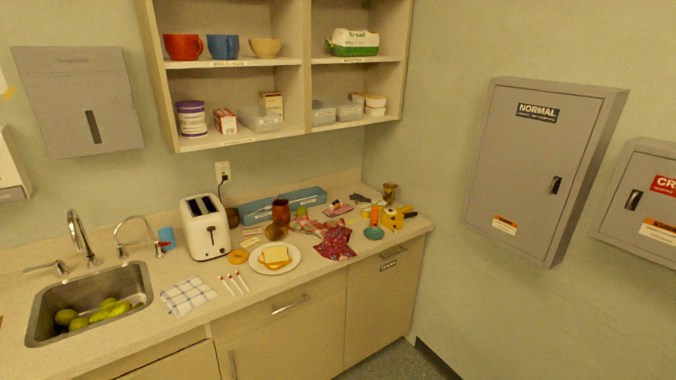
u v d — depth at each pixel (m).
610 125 0.937
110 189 1.342
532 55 1.112
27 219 1.227
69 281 1.205
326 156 1.885
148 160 1.379
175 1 1.210
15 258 1.234
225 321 1.183
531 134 1.077
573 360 1.228
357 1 1.609
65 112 1.094
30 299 1.123
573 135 0.977
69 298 1.220
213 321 1.154
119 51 1.112
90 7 1.105
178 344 1.133
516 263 1.333
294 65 1.326
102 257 1.338
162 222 1.487
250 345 1.298
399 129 1.720
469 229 1.490
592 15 0.955
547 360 1.315
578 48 1.001
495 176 1.217
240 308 1.147
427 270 1.783
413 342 2.034
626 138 0.953
